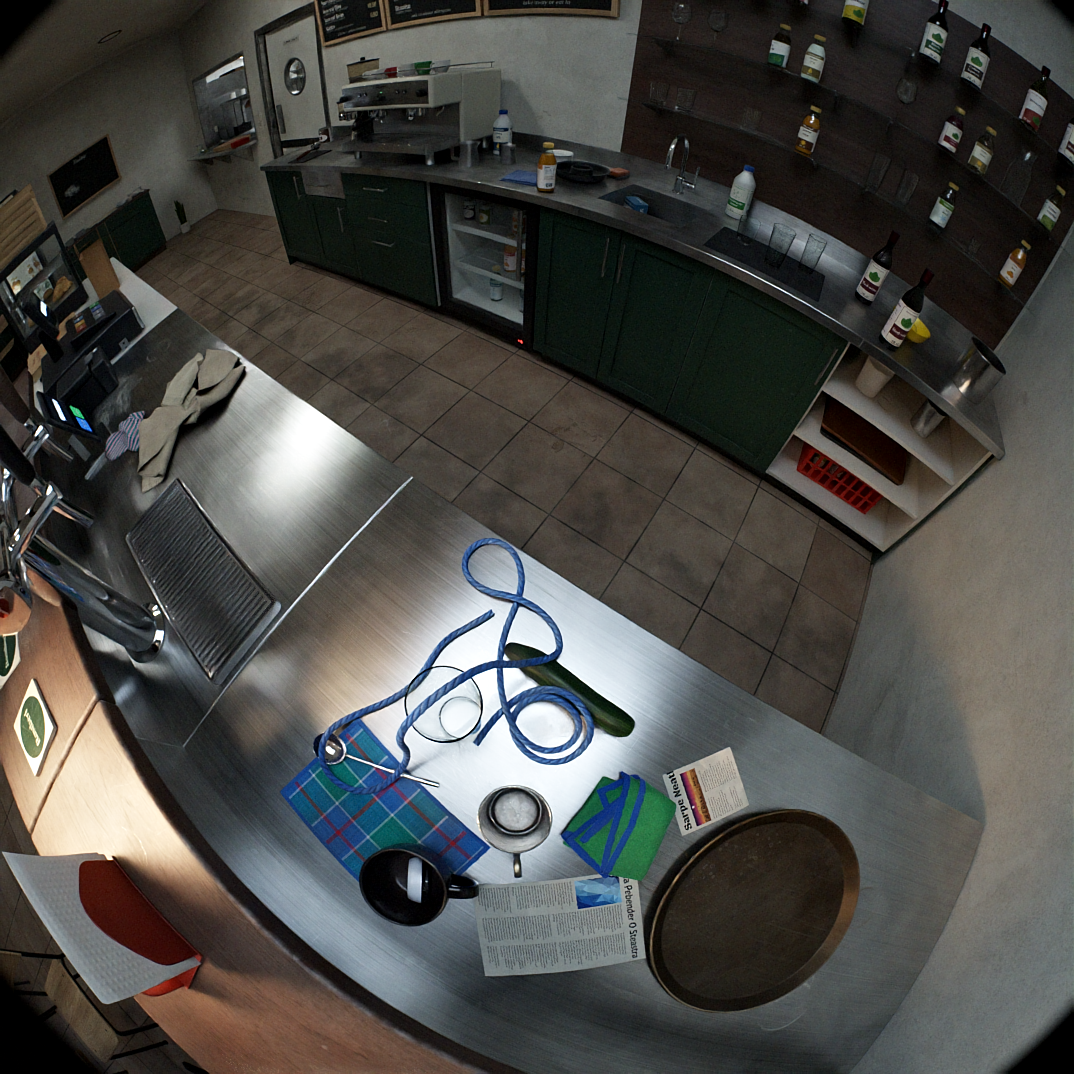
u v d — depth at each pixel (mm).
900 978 281
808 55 728
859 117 879
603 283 1585
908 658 1104
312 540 656
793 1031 269
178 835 246
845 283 1291
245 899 238
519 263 1674
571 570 1643
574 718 531
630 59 1177
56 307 994
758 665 1490
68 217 1923
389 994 271
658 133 1412
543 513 1755
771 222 1463
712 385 1656
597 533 1726
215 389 804
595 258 1523
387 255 2113
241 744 484
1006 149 537
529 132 1712
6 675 254
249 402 800
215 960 180
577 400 2069
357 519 681
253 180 3031
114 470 694
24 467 214
